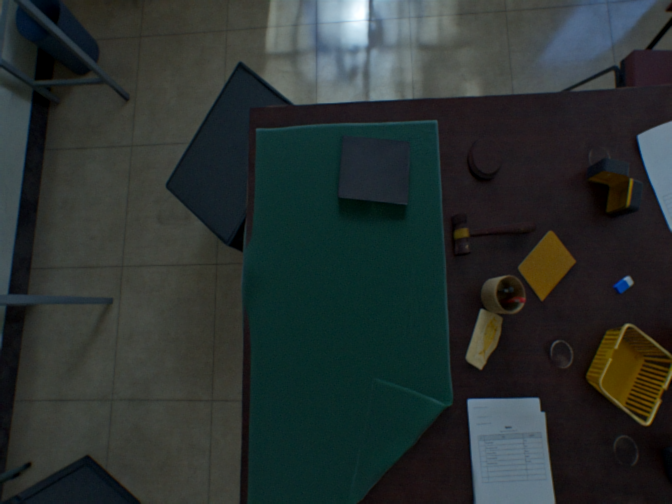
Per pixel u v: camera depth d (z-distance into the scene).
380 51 1.888
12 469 1.634
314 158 1.036
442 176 1.002
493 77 1.823
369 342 0.951
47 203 1.899
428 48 1.871
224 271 1.777
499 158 0.974
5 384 1.716
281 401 0.945
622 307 0.920
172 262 1.803
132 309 1.783
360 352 0.949
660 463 0.864
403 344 0.944
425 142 1.019
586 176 0.967
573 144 0.989
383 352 0.945
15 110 1.793
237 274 1.770
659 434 0.873
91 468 1.643
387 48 1.888
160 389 1.716
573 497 0.866
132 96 1.955
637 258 0.934
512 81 1.813
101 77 1.755
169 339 1.748
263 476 0.921
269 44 1.941
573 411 0.893
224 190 1.390
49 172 1.924
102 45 2.015
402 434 0.907
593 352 0.909
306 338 0.964
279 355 0.963
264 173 1.038
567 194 0.971
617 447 0.875
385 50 1.887
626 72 1.318
